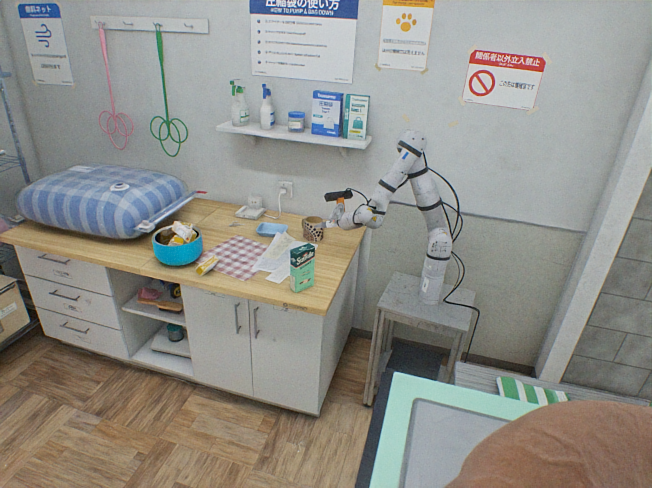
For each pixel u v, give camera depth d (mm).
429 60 1760
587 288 1891
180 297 2099
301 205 2248
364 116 1836
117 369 2204
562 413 364
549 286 2063
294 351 1758
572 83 1649
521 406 551
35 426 1863
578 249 1942
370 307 2421
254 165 2217
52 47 2228
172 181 2064
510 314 2193
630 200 1673
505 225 1988
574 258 1965
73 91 2320
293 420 1992
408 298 1845
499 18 1619
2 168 2407
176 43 2030
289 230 2094
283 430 1940
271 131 1952
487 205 1971
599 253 1805
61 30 2166
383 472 461
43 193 1849
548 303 2105
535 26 1597
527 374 2329
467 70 1736
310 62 1895
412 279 1981
